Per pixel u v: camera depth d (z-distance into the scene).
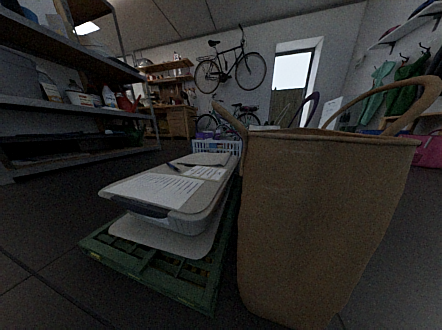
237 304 0.168
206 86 2.737
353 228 0.080
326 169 0.082
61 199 0.415
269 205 0.088
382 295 0.174
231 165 0.384
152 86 3.104
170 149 1.491
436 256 0.227
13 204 0.381
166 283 0.170
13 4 0.514
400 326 0.145
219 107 0.114
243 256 0.124
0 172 0.495
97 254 0.205
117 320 0.151
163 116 3.317
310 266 0.104
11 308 0.157
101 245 0.215
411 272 0.202
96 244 0.217
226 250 0.228
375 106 1.465
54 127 0.861
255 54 2.039
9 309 0.156
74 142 0.946
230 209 0.333
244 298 0.156
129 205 0.192
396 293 0.176
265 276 0.115
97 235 0.240
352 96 1.667
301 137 0.067
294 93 3.623
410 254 0.232
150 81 2.855
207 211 0.173
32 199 0.411
